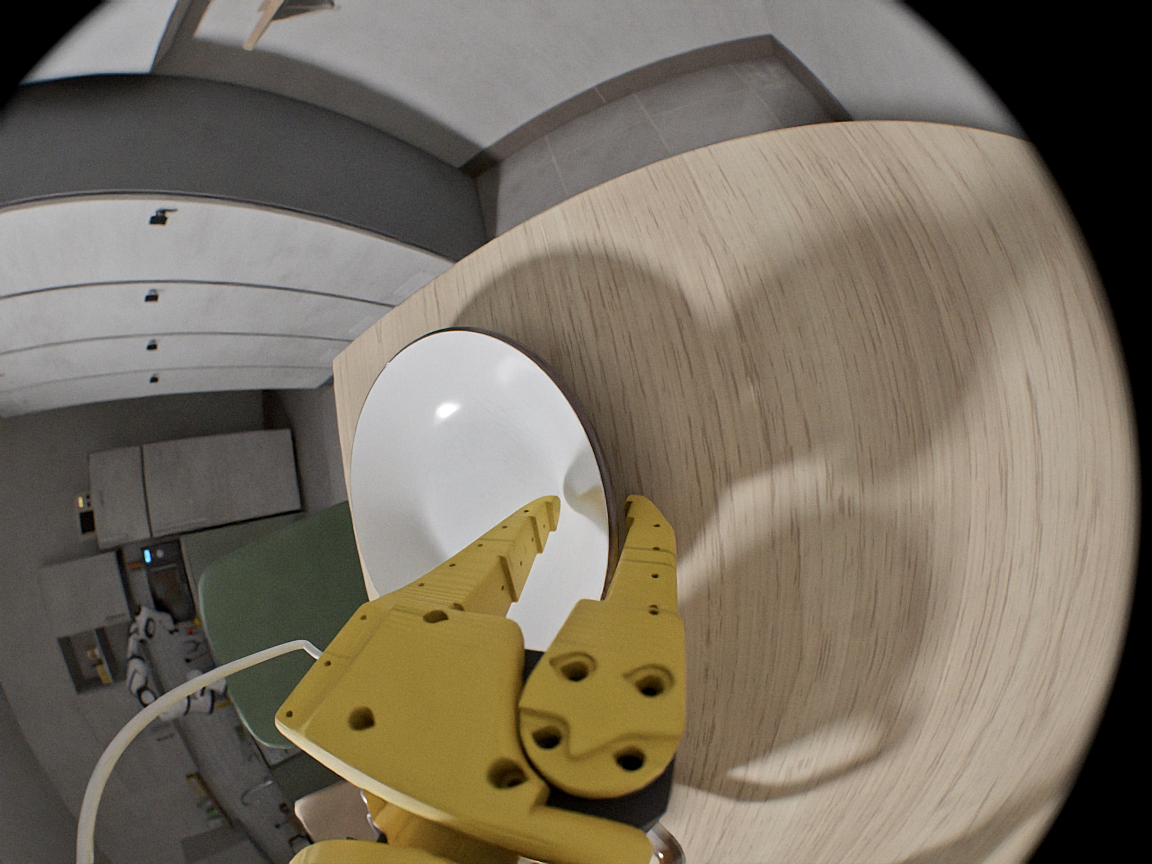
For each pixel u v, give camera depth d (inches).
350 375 8.85
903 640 2.38
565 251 4.62
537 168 32.83
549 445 4.86
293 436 88.92
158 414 71.67
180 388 43.80
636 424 4.50
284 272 27.77
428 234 31.81
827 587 3.13
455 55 17.24
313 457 80.67
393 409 6.22
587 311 4.62
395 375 5.69
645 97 21.88
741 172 2.73
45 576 36.10
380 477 6.92
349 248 27.58
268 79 13.31
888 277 1.98
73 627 40.63
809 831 2.89
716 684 4.16
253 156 16.23
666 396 4.18
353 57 14.65
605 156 27.50
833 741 2.93
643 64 17.73
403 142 28.67
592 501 4.00
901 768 2.02
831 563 3.09
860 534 2.82
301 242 24.27
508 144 32.30
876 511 2.66
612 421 4.71
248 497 75.68
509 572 3.63
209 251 19.87
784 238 2.72
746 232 3.00
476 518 6.16
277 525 81.75
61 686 37.12
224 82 10.70
